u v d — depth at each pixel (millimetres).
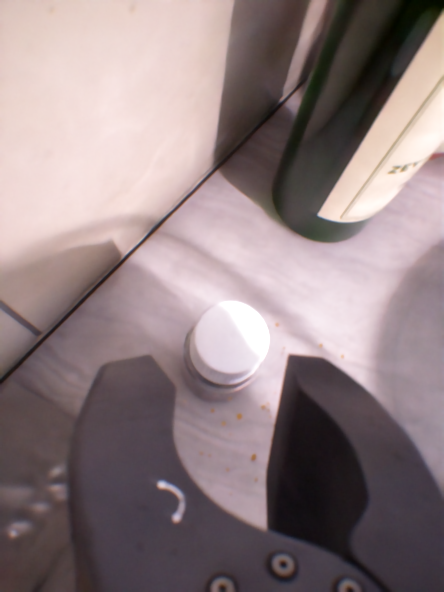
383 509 106
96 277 284
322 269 304
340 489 129
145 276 294
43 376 274
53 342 279
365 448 121
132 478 107
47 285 239
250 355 198
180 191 298
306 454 147
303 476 150
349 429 128
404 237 315
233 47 224
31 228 191
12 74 131
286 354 288
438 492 111
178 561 92
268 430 276
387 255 311
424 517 105
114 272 293
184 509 102
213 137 281
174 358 282
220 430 274
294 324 294
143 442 118
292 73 315
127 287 291
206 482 266
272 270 302
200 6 180
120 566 90
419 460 119
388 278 307
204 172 310
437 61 160
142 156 225
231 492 266
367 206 258
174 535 97
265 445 274
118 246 279
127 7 149
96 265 272
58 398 271
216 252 302
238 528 99
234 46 224
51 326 281
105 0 140
